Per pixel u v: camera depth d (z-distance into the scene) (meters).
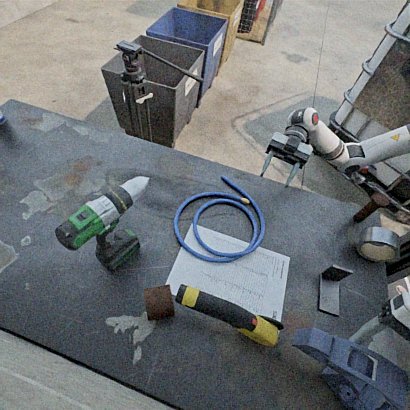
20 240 0.672
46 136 0.902
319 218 0.785
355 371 0.401
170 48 1.989
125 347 0.549
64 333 0.556
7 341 0.447
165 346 0.556
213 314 0.487
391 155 0.820
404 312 0.367
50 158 0.844
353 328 0.607
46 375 0.306
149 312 0.538
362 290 0.663
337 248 0.729
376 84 1.633
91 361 0.531
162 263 0.665
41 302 0.589
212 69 2.396
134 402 0.378
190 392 0.513
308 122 0.683
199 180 0.837
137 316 0.587
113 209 0.499
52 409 0.203
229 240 0.716
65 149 0.873
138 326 0.575
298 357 0.563
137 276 0.640
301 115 0.690
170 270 0.655
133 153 0.886
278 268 0.679
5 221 0.700
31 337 0.548
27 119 0.945
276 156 0.699
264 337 0.505
